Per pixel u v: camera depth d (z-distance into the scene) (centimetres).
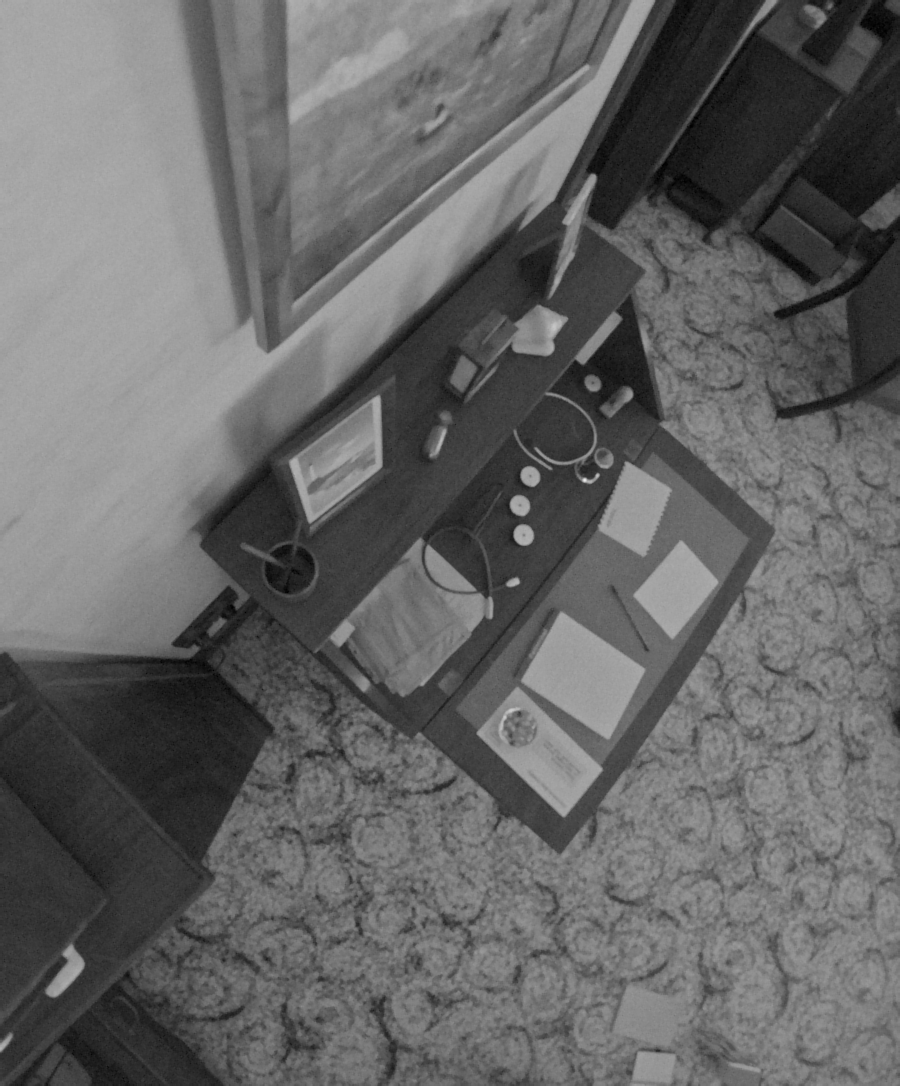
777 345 208.5
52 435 40.1
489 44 40.1
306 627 75.9
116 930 44.7
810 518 188.3
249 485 87.3
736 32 135.6
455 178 52.9
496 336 74.9
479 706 98.0
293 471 64.6
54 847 44.2
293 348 63.5
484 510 107.8
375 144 39.3
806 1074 136.5
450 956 149.4
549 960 148.8
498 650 100.8
